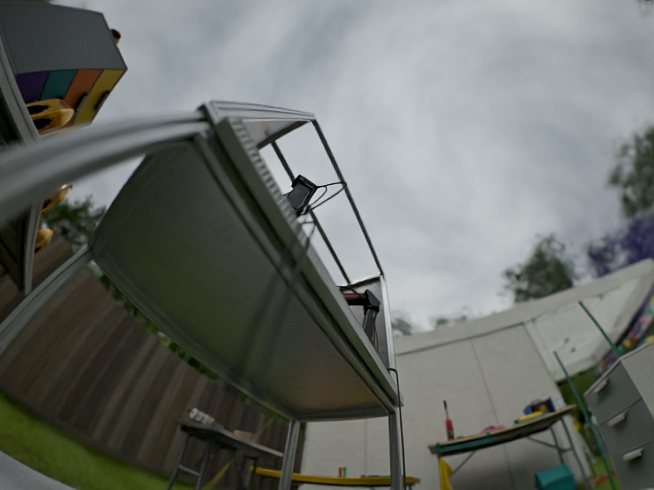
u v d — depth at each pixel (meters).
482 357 2.346
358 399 0.894
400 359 2.804
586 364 3.530
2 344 0.144
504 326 2.479
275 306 0.539
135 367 2.071
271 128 0.838
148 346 2.341
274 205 0.356
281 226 0.382
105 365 1.708
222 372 0.751
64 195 0.394
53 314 1.243
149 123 0.171
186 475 2.085
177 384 2.596
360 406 0.952
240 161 0.307
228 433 0.913
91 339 1.619
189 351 0.669
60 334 1.280
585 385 4.008
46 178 0.074
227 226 0.401
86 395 1.374
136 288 0.521
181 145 0.257
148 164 0.279
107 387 1.638
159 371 2.395
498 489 1.284
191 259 0.456
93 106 0.367
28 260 0.347
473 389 2.122
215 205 0.372
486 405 1.929
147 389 2.136
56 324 1.253
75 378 1.318
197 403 2.797
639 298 2.119
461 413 1.988
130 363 2.030
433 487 1.544
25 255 0.316
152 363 2.323
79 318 1.535
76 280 1.560
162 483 1.496
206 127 0.268
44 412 0.868
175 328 0.624
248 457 1.181
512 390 1.905
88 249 0.388
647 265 1.762
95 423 1.348
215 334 0.644
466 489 1.411
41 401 0.883
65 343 1.309
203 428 0.912
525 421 1.178
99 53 0.238
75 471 0.518
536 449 1.372
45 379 0.993
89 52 0.209
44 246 0.464
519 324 2.410
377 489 1.706
